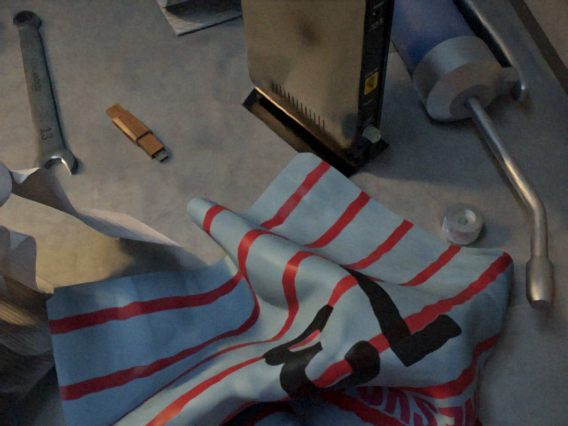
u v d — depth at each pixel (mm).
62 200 392
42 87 565
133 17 625
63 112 556
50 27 619
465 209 468
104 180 513
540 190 494
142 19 623
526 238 470
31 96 560
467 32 515
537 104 544
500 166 508
